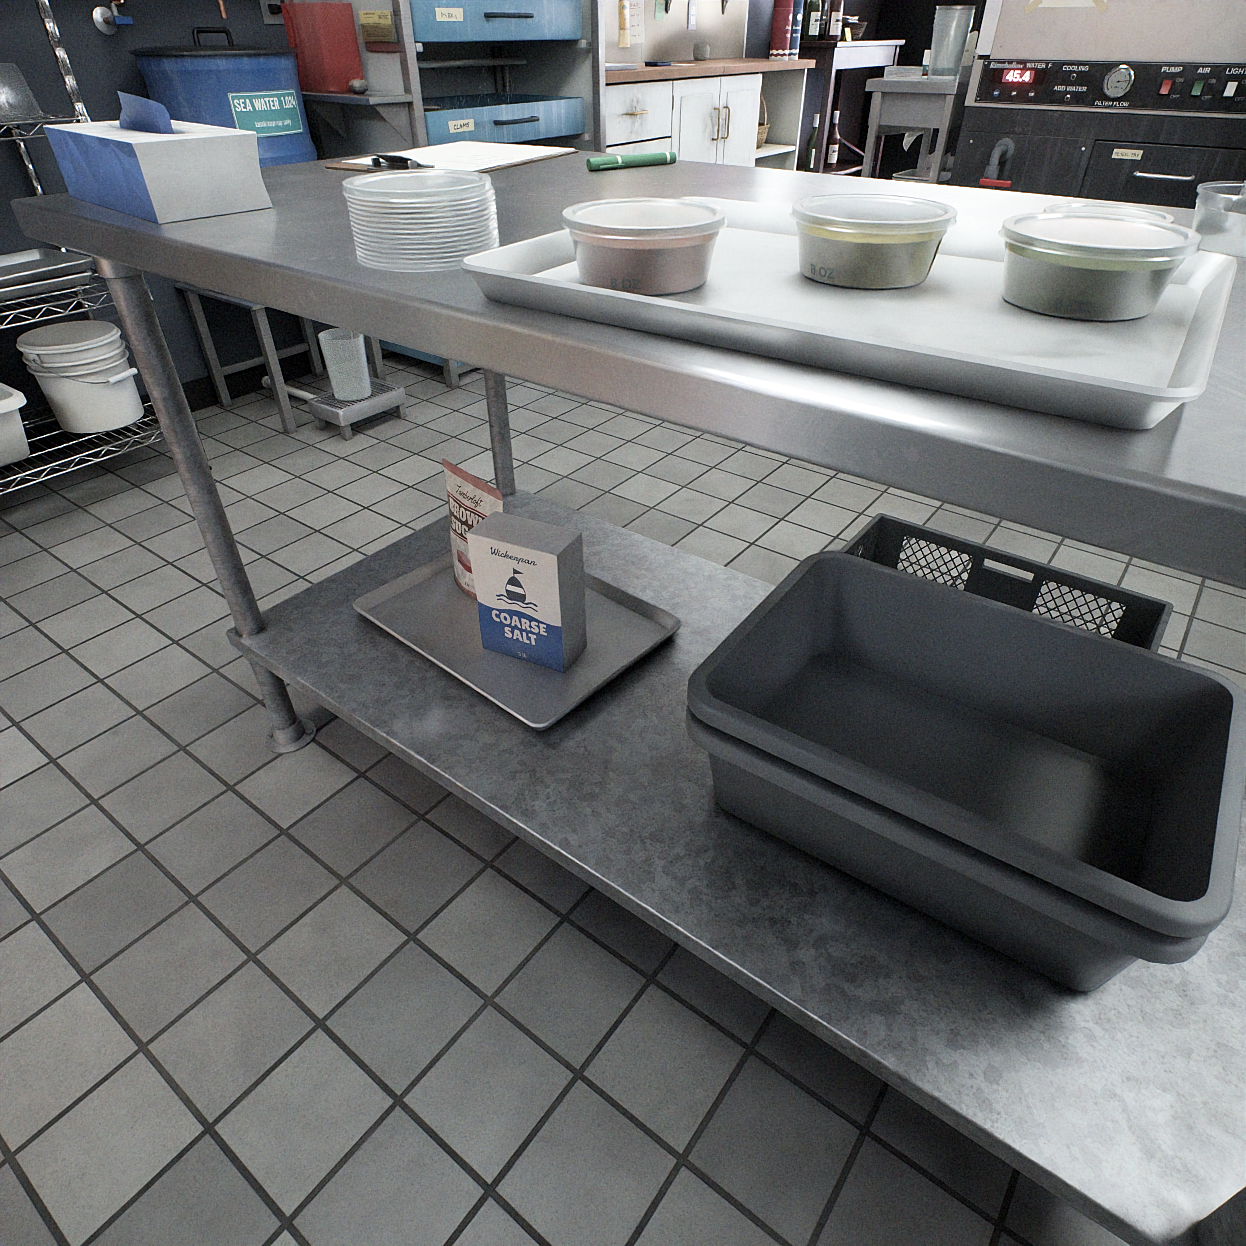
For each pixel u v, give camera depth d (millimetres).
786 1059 998
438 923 1150
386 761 1404
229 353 2707
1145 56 2137
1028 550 1966
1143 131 2215
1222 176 2161
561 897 1184
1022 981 819
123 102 823
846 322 512
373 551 1966
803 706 1083
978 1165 905
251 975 1087
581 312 522
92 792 1348
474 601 1356
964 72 2428
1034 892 722
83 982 1079
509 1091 968
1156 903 663
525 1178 895
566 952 1114
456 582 1396
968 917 831
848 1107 953
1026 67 2295
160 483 2260
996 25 2293
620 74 3028
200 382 2663
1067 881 693
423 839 1269
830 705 1085
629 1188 887
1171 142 2191
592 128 2998
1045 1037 774
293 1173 899
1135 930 689
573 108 2867
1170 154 2203
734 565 1913
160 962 1102
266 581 1860
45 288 1947
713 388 454
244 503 2165
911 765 997
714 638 1279
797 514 2112
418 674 1209
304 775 1378
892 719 1063
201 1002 1057
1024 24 2256
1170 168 2217
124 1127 937
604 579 1416
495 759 1068
